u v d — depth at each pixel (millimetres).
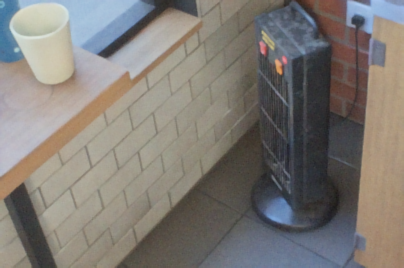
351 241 2087
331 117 2438
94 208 1896
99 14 2960
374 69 1459
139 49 1848
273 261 2064
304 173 1997
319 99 1828
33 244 1644
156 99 1926
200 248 2118
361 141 2350
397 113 1494
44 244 1676
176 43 1859
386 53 1415
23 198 1557
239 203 2220
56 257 1847
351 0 2102
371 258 1859
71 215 1827
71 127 1149
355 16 2097
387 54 1415
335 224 2133
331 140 2365
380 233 1772
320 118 1876
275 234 2128
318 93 1813
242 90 2281
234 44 2134
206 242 2130
